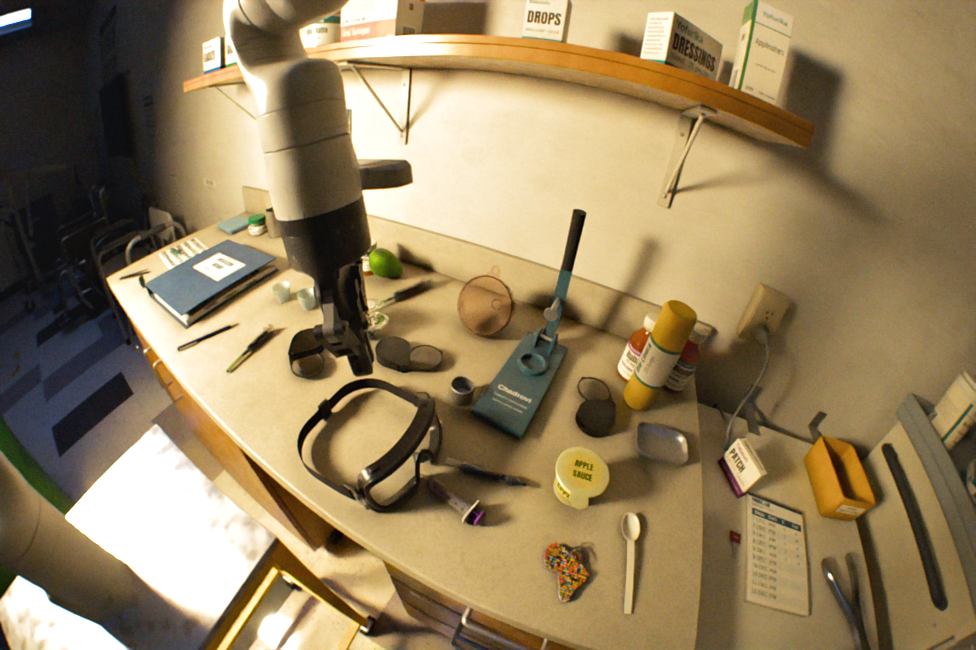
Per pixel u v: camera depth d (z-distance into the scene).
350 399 0.517
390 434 0.477
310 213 0.217
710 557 0.394
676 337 0.474
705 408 0.664
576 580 0.329
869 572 0.354
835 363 0.541
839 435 0.595
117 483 0.298
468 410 0.535
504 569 0.342
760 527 0.419
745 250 0.556
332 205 0.222
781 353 0.604
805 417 0.630
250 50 0.163
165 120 1.169
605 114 0.559
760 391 0.666
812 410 0.614
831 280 0.484
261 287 0.730
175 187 1.391
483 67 0.528
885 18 0.199
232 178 1.108
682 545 0.368
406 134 0.738
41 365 1.138
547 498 0.425
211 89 0.929
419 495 0.407
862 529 0.440
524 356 0.626
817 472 0.480
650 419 0.556
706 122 0.485
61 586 0.109
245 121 0.933
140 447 0.358
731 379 0.690
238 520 0.334
